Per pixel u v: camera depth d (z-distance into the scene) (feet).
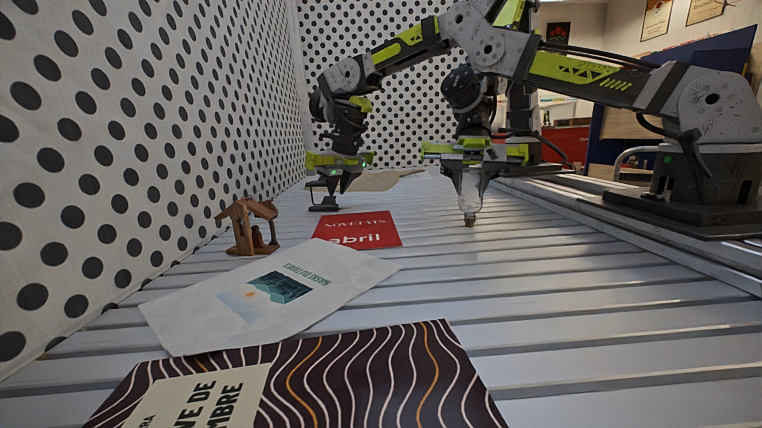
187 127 1.529
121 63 1.140
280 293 1.041
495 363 0.679
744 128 1.038
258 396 0.551
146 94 1.259
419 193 2.600
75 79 0.954
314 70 4.099
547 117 19.021
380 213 1.992
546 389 0.624
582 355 0.687
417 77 4.194
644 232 1.230
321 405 0.525
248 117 2.328
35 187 0.819
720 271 0.948
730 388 0.582
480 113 1.715
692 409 0.545
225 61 2.005
